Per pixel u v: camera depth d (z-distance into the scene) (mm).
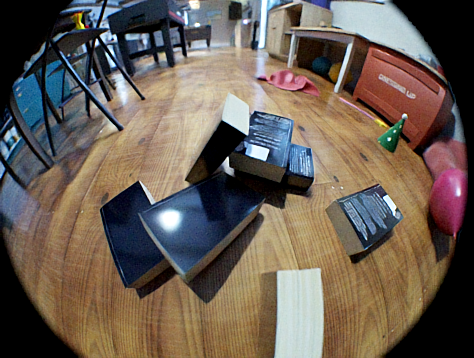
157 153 389
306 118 518
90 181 325
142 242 188
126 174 339
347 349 91
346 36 547
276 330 84
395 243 196
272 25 1568
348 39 545
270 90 729
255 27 3046
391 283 145
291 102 621
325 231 239
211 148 218
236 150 249
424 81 227
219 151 221
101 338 99
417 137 378
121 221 209
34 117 867
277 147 256
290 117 517
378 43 391
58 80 1161
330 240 227
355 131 477
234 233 192
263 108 564
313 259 209
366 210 212
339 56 1099
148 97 731
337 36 616
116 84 1256
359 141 431
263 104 592
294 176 272
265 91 714
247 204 219
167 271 201
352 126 502
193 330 144
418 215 222
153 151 396
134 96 786
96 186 313
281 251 222
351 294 158
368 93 633
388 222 189
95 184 318
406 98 385
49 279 132
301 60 1367
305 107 590
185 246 146
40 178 337
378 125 544
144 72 1502
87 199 286
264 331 114
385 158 375
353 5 540
